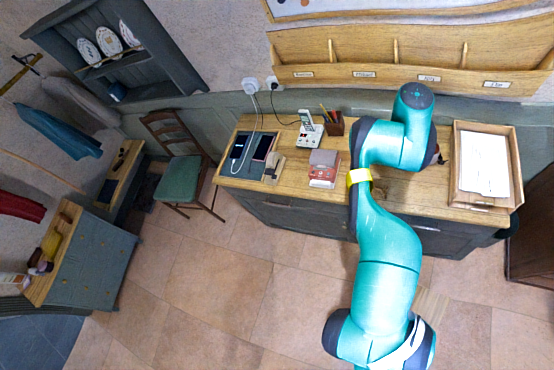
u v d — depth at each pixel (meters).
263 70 1.226
